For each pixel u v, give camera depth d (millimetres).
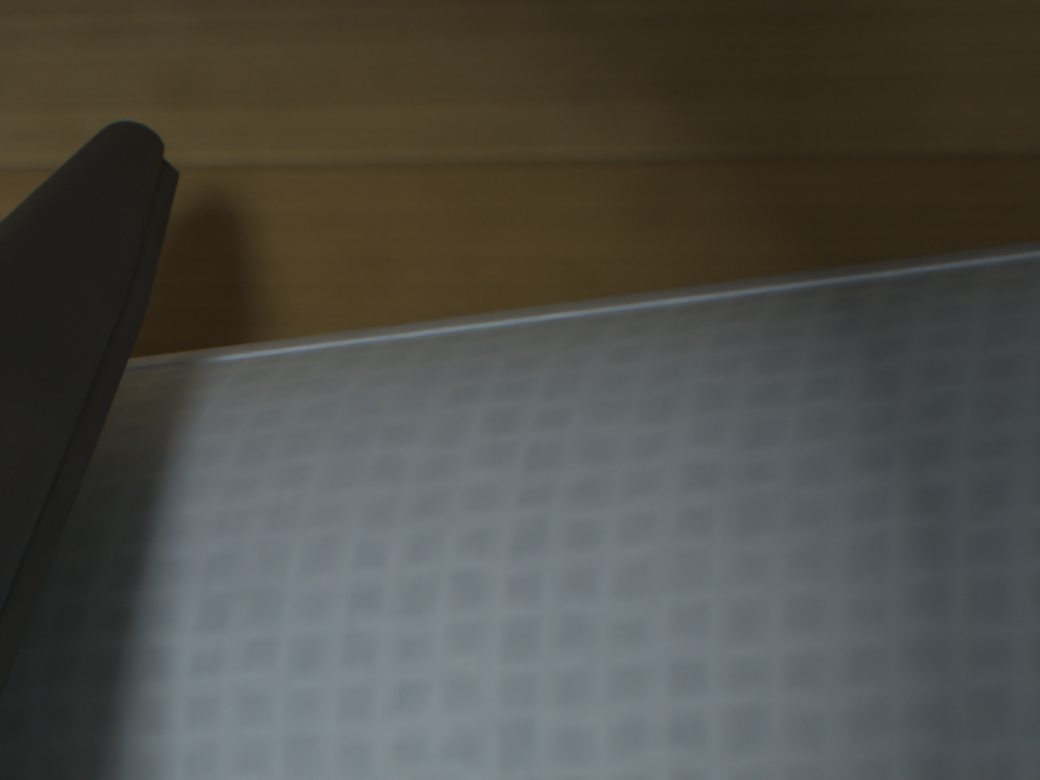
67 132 138
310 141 134
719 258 129
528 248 132
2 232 99
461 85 130
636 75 127
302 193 135
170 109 135
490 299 134
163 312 141
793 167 126
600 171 129
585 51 127
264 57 133
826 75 124
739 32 124
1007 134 122
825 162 126
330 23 131
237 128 135
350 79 132
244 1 132
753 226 128
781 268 128
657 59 126
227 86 134
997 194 124
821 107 125
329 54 131
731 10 124
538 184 131
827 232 127
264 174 135
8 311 91
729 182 128
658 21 125
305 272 137
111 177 104
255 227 137
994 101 122
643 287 131
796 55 124
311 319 138
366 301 136
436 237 134
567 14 127
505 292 134
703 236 129
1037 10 120
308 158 134
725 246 129
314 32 131
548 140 130
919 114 123
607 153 129
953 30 121
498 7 128
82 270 97
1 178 140
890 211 126
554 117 129
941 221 125
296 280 137
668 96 127
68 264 96
